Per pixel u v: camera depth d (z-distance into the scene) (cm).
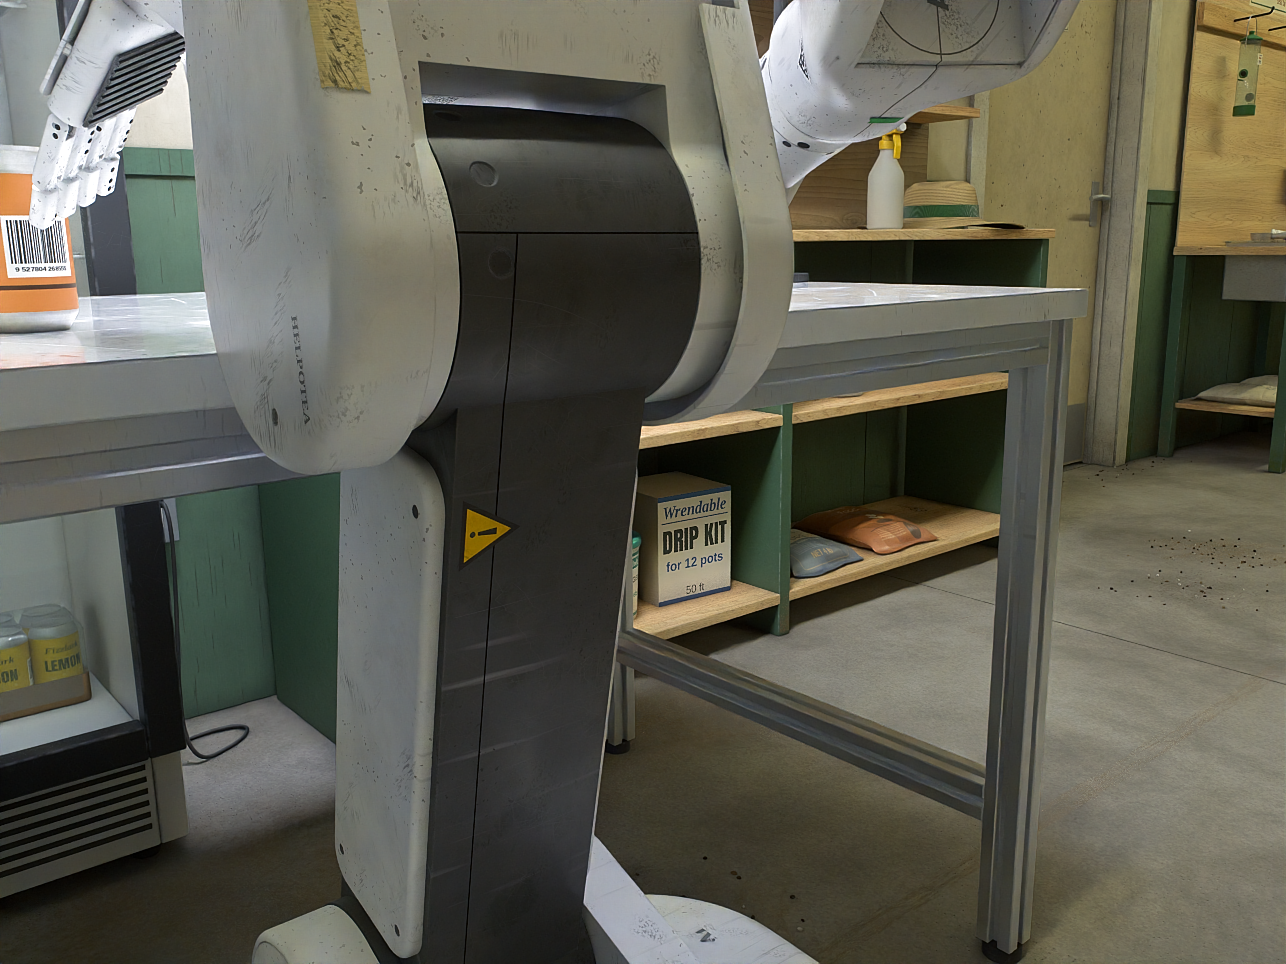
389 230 37.1
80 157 69.1
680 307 47.0
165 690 149.8
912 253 322.7
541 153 43.3
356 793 56.7
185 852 160.3
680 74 47.8
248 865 156.8
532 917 58.2
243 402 45.6
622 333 45.7
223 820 169.1
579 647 53.0
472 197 40.6
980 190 337.0
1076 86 384.6
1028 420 121.0
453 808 51.8
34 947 139.0
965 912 143.9
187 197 191.1
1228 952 135.2
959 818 167.2
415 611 47.8
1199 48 408.3
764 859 156.7
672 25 47.4
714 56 47.1
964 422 314.3
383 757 53.1
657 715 204.7
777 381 91.2
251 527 207.6
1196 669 223.3
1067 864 154.6
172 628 149.1
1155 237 415.2
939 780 136.4
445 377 41.8
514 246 41.3
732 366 49.4
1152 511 351.5
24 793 140.3
